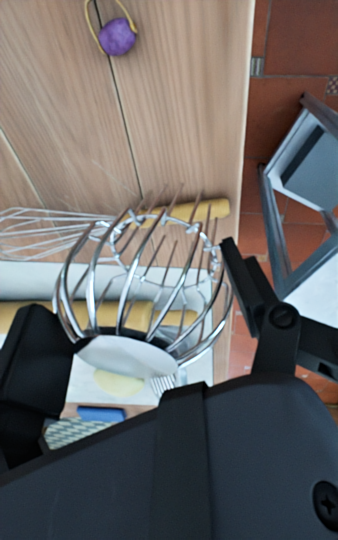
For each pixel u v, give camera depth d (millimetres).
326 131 866
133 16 182
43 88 215
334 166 917
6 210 273
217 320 431
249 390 57
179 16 180
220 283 121
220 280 122
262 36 886
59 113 226
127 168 256
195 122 224
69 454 55
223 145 236
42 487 53
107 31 176
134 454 53
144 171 257
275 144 1117
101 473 52
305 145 943
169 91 210
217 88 206
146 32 187
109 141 239
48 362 102
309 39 886
